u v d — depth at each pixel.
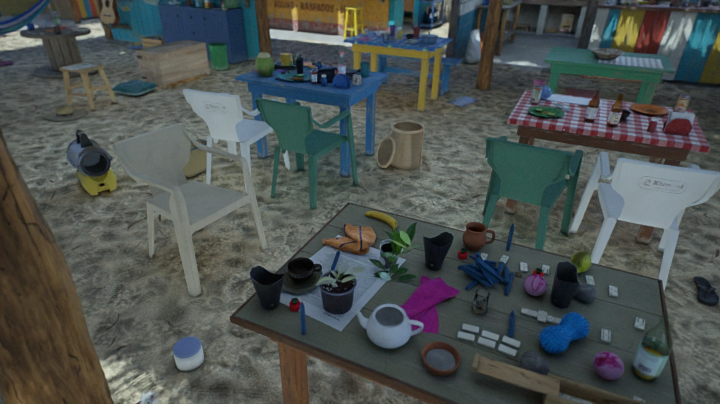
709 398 2.074
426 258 1.596
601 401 1.142
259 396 2.034
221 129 3.493
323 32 10.155
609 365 1.187
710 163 4.292
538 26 10.168
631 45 6.782
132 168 2.542
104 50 8.221
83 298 2.579
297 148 3.334
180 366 2.130
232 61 7.465
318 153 3.372
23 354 1.131
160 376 2.130
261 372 2.146
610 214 2.637
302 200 3.589
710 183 2.275
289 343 1.329
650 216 2.501
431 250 1.555
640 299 1.499
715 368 2.221
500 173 2.711
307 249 1.713
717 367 2.226
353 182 3.854
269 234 3.162
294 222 3.296
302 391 1.628
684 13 6.378
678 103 3.132
